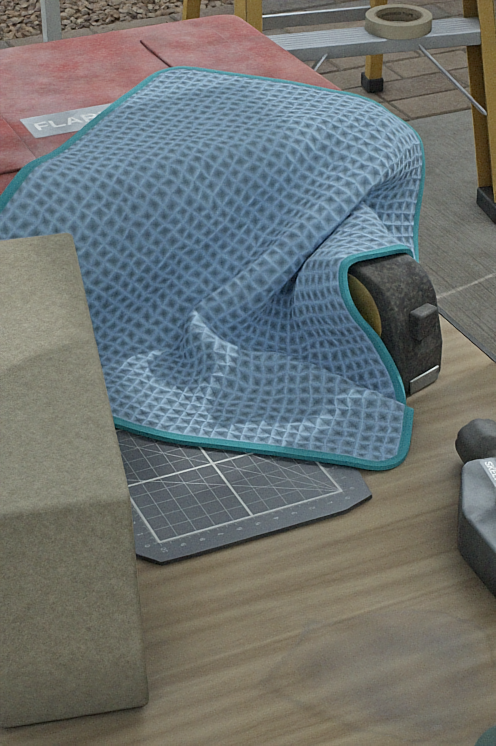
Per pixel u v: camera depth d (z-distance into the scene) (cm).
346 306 85.3
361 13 311.8
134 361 89.6
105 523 60.6
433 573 74.0
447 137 302.9
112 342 90.5
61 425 64.2
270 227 91.6
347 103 95.6
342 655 69.2
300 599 72.5
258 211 91.5
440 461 81.9
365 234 88.1
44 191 86.0
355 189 90.3
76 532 60.5
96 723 65.7
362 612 71.7
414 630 70.6
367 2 372.4
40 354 69.0
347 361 88.1
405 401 85.9
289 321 91.4
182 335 91.4
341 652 69.4
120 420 84.4
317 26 357.8
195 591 73.0
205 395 86.0
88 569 61.6
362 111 94.5
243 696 67.1
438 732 65.1
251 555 75.3
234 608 72.0
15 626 62.4
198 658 69.1
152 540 75.9
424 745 64.5
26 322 71.4
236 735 65.1
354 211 91.1
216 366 86.8
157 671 68.4
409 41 258.1
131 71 101.9
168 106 95.8
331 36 257.9
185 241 89.7
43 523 60.0
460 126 307.5
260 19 250.9
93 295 88.3
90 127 93.1
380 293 84.9
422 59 339.6
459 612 71.6
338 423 83.8
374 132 93.0
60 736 65.1
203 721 65.8
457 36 259.9
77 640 63.4
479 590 73.0
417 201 98.0
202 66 102.0
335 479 80.2
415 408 86.2
